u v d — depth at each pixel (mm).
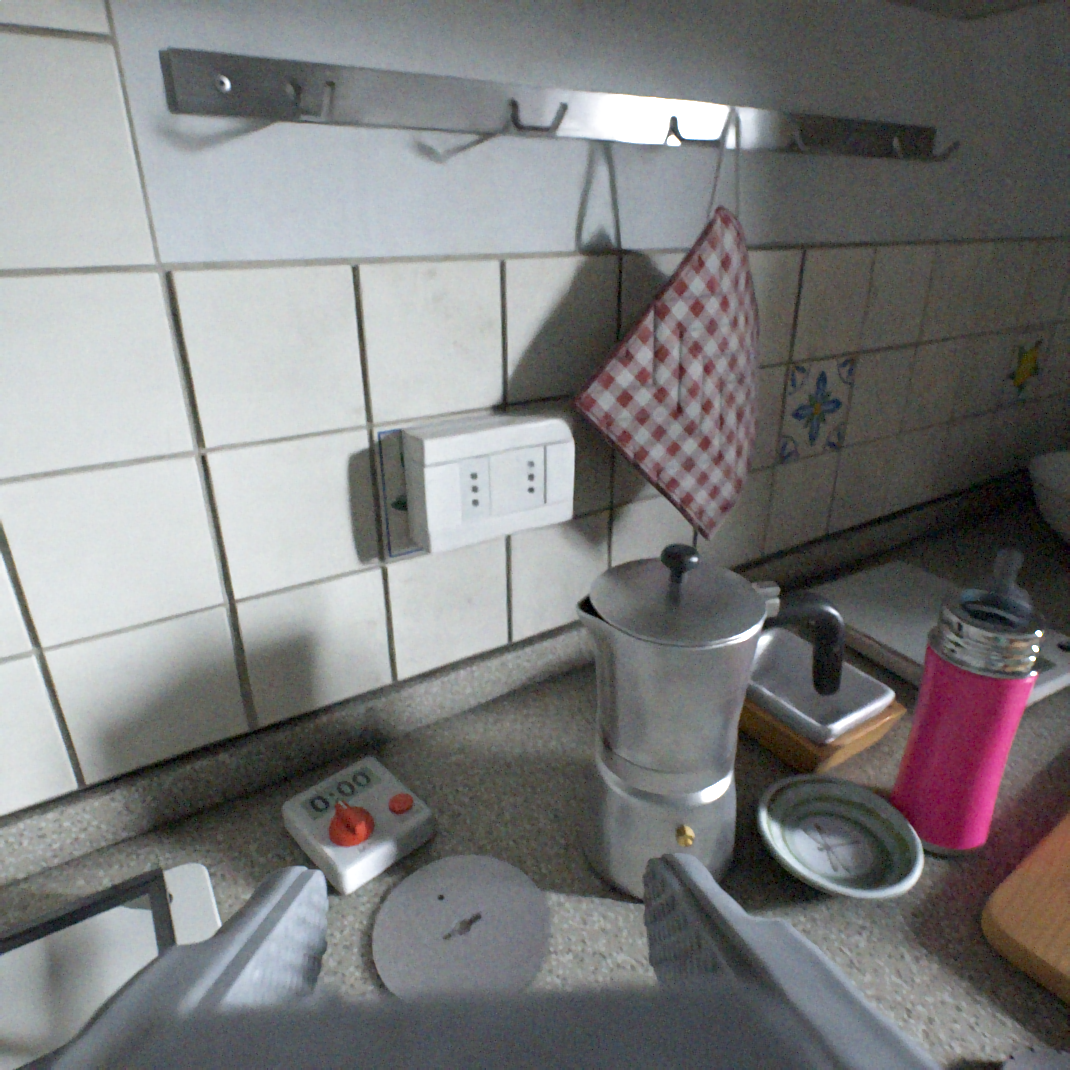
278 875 147
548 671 621
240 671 480
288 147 397
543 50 455
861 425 763
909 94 647
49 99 330
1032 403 958
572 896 426
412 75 415
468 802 495
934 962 389
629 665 371
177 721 464
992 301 821
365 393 462
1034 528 928
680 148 535
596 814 431
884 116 640
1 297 345
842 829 462
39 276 351
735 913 124
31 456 373
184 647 450
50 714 420
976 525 937
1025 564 833
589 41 470
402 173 434
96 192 351
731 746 405
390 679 543
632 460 524
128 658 434
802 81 576
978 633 396
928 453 857
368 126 415
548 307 509
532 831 472
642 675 368
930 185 706
